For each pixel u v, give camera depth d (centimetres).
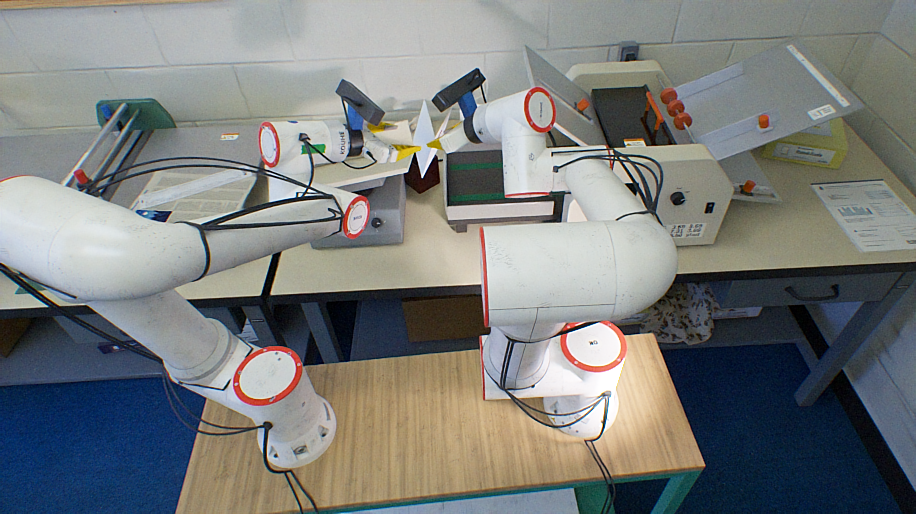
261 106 189.9
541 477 102.9
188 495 102.5
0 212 64.7
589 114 147.2
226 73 180.8
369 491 102.0
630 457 105.1
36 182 68.5
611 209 73.3
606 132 151.8
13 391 221.4
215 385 97.1
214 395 98.0
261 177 174.6
